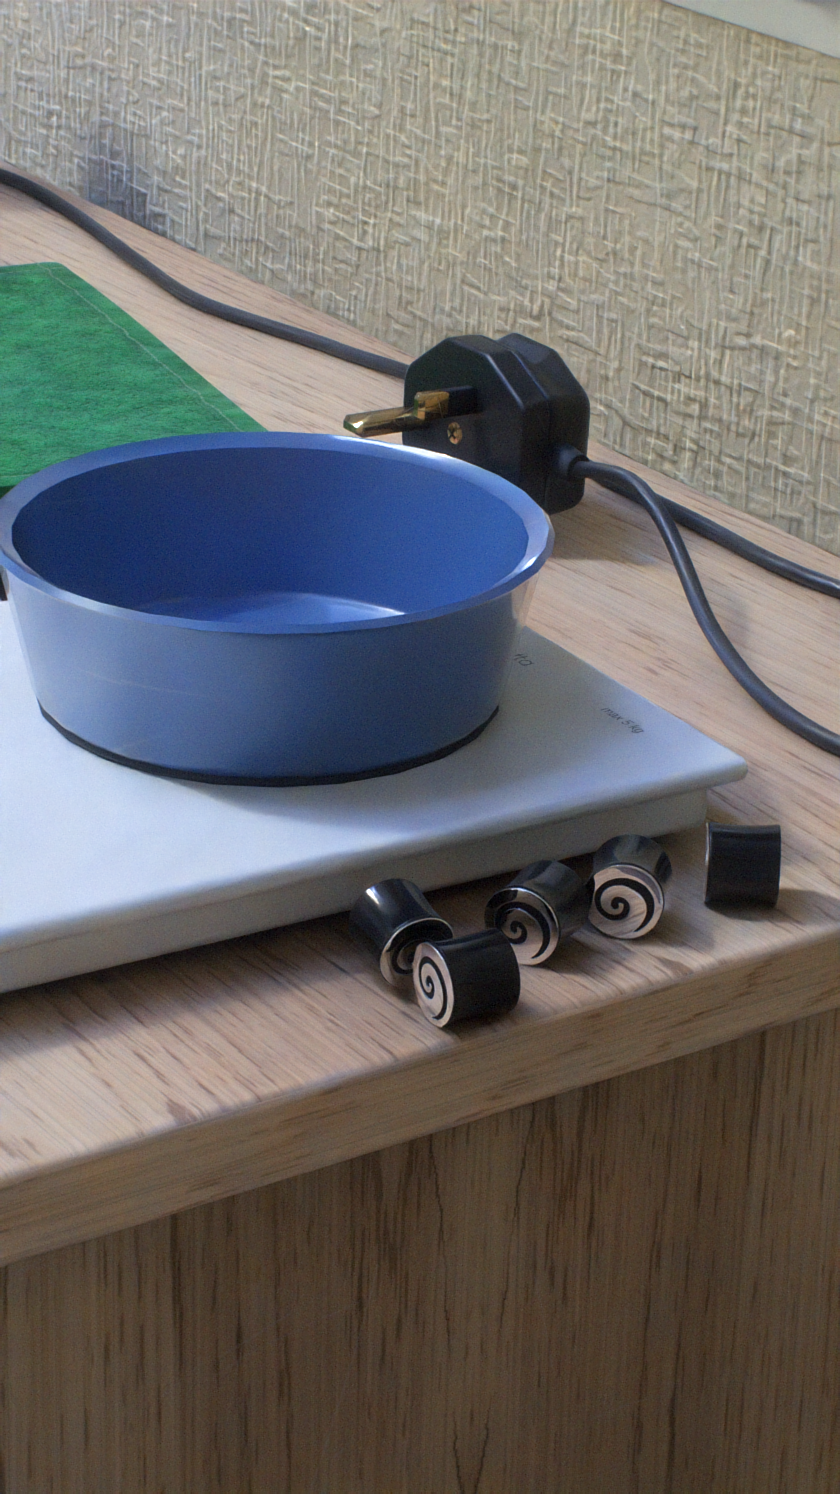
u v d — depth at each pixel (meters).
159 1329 0.764
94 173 1.348
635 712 0.865
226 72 1.262
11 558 0.834
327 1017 0.774
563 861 0.843
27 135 1.382
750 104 1.044
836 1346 0.881
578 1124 0.810
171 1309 0.764
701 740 0.852
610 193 1.104
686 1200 0.836
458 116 1.159
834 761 0.896
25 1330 0.744
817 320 1.040
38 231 1.276
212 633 0.799
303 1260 0.779
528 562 0.839
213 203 1.286
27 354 1.143
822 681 0.940
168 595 0.905
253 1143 0.745
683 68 1.065
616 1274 0.832
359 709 0.815
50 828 0.802
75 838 0.798
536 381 1.006
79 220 1.279
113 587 0.896
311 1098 0.749
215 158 1.279
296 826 0.806
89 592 0.890
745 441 1.076
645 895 0.805
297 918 0.803
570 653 0.898
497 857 0.824
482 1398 0.822
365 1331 0.795
